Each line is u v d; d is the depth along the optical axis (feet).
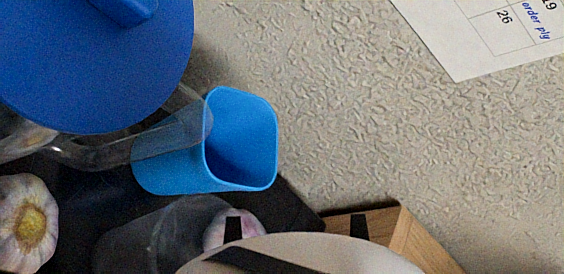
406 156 2.022
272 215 2.035
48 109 0.866
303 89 1.959
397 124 1.928
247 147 1.692
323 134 2.084
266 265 0.519
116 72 0.942
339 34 1.744
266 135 1.658
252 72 1.981
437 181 2.059
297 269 0.501
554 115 1.678
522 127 1.754
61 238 1.581
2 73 0.830
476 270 2.363
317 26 1.750
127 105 0.946
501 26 1.515
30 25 0.864
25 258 1.287
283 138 2.173
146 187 1.724
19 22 0.854
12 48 0.843
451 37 1.596
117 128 0.934
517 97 1.681
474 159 1.921
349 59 1.800
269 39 1.851
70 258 1.587
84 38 0.916
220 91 1.569
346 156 2.127
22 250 1.282
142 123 1.791
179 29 1.029
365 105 1.916
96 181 1.671
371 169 2.132
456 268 2.267
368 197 2.254
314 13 1.719
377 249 0.574
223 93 1.584
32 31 0.865
